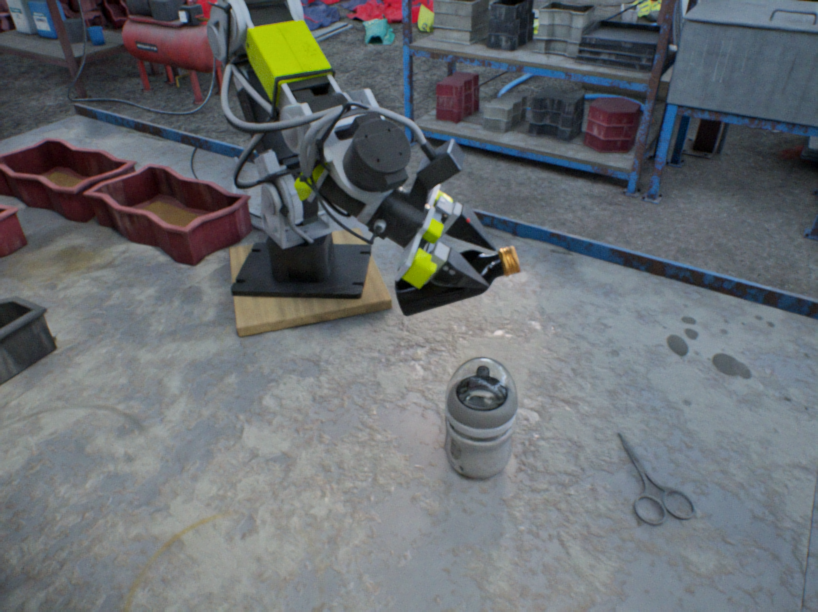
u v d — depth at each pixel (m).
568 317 0.825
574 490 0.605
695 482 0.610
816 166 3.058
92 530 0.577
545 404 0.698
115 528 0.579
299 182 0.670
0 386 0.735
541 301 0.855
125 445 0.659
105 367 0.759
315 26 5.287
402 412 0.691
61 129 1.411
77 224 1.051
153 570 0.544
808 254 2.415
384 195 0.617
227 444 0.658
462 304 0.852
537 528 0.572
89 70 4.586
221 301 0.866
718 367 0.741
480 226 0.711
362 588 0.528
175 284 0.902
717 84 2.404
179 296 0.877
